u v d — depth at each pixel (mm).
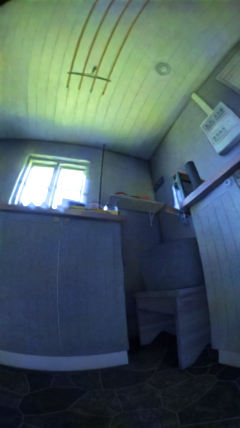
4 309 456
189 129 1285
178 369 515
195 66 853
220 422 131
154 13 342
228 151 886
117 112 1371
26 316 498
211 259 607
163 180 1704
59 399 261
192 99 1207
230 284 498
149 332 971
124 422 196
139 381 448
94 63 802
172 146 1566
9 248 576
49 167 1531
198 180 752
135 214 1641
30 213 689
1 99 770
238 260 482
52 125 1346
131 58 803
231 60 619
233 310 459
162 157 1765
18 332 445
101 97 1170
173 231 1471
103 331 625
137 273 1385
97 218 835
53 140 1546
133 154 1995
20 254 595
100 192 1454
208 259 623
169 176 1601
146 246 1541
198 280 746
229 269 514
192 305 671
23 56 466
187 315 637
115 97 1194
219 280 551
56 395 280
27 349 428
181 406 252
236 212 508
